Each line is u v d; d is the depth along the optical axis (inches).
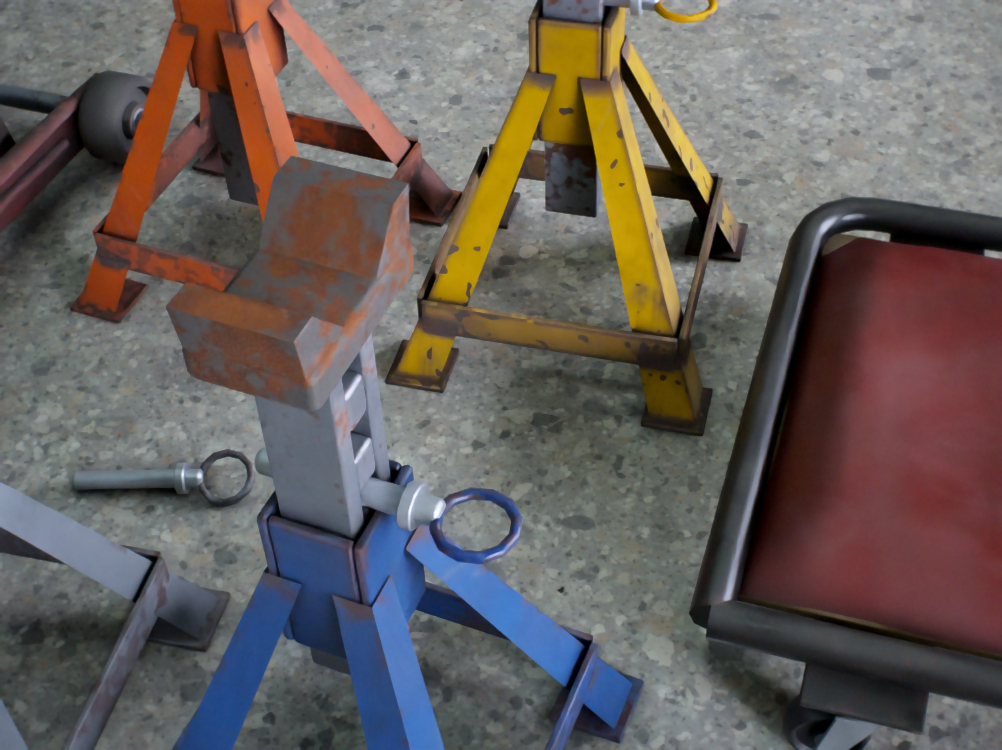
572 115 34.01
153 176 37.38
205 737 25.61
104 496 35.19
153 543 34.13
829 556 28.89
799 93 45.98
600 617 32.26
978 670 27.11
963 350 32.58
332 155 44.49
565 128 34.32
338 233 20.08
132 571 30.28
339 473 21.40
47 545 28.16
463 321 36.26
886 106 45.35
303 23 36.88
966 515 29.22
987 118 44.74
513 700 30.84
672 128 36.69
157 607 30.84
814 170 43.21
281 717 30.74
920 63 46.93
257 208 42.80
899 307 33.57
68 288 40.57
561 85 33.49
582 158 35.17
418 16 49.88
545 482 35.05
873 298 33.76
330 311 19.51
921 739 29.89
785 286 34.79
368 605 23.15
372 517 22.60
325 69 37.61
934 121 44.72
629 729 30.27
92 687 31.41
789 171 43.21
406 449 35.94
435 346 36.89
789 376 33.03
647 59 47.60
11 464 36.02
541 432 36.20
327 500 22.02
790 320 33.92
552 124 34.34
